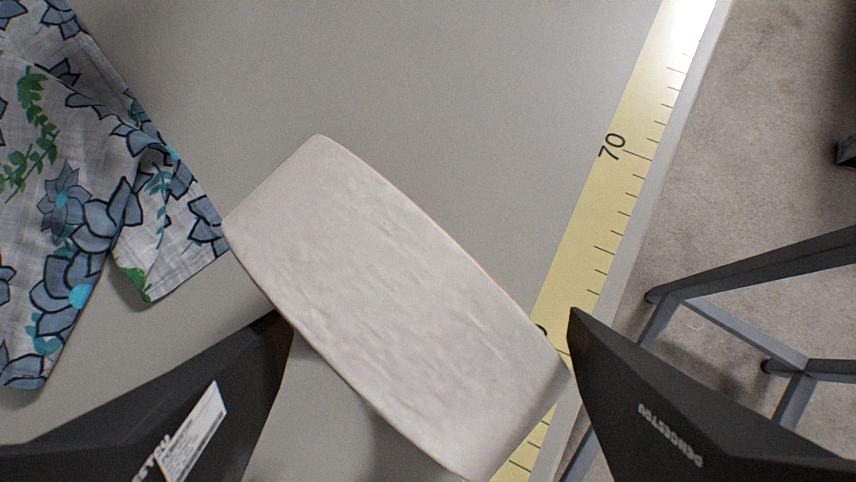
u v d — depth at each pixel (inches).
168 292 8.55
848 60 45.77
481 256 8.40
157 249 8.67
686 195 43.59
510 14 9.60
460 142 8.98
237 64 9.74
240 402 3.85
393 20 9.75
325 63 9.61
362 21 9.80
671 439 3.14
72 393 8.30
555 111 9.00
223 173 9.15
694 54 9.09
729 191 43.41
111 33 10.14
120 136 8.48
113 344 8.46
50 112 8.92
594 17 9.44
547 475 7.47
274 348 4.39
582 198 8.52
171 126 9.49
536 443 7.58
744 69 46.29
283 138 9.25
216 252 8.71
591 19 9.44
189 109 9.56
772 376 39.35
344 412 7.91
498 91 9.19
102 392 8.27
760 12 47.68
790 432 2.88
